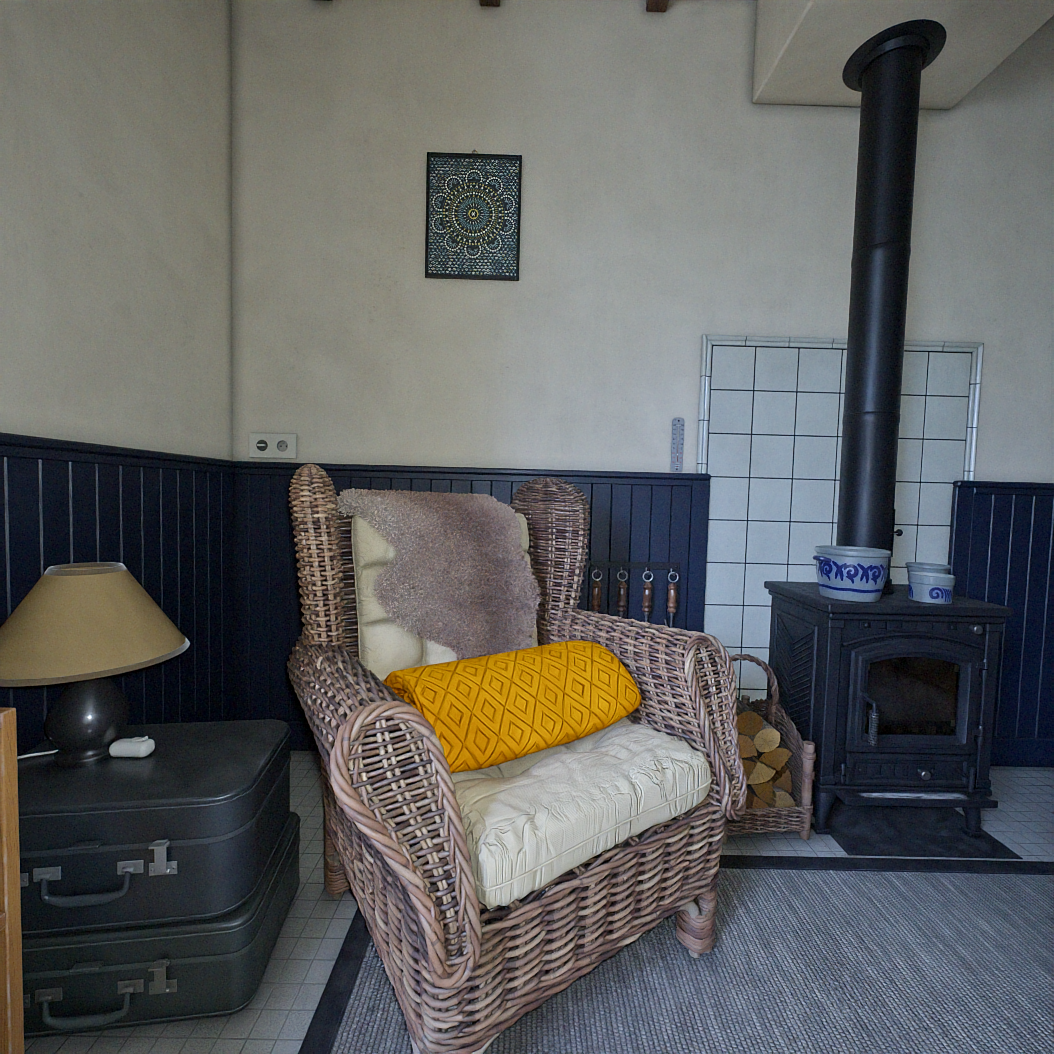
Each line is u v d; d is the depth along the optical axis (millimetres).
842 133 1772
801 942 1086
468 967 655
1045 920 1161
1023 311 1807
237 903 917
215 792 901
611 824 835
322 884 1218
